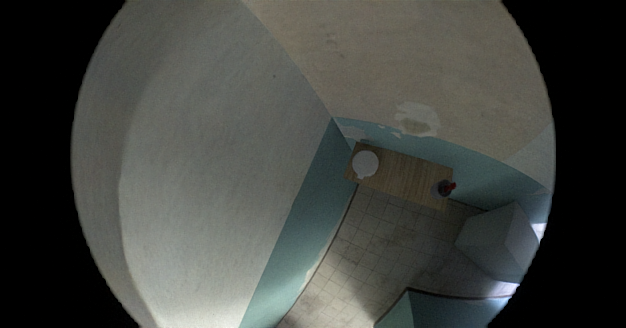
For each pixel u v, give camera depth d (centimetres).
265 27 26.1
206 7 11.7
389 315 63.1
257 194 41.8
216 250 30.8
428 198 52.0
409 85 27.9
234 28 20.2
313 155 62.4
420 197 54.4
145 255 9.9
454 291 43.4
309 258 99.1
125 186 8.9
